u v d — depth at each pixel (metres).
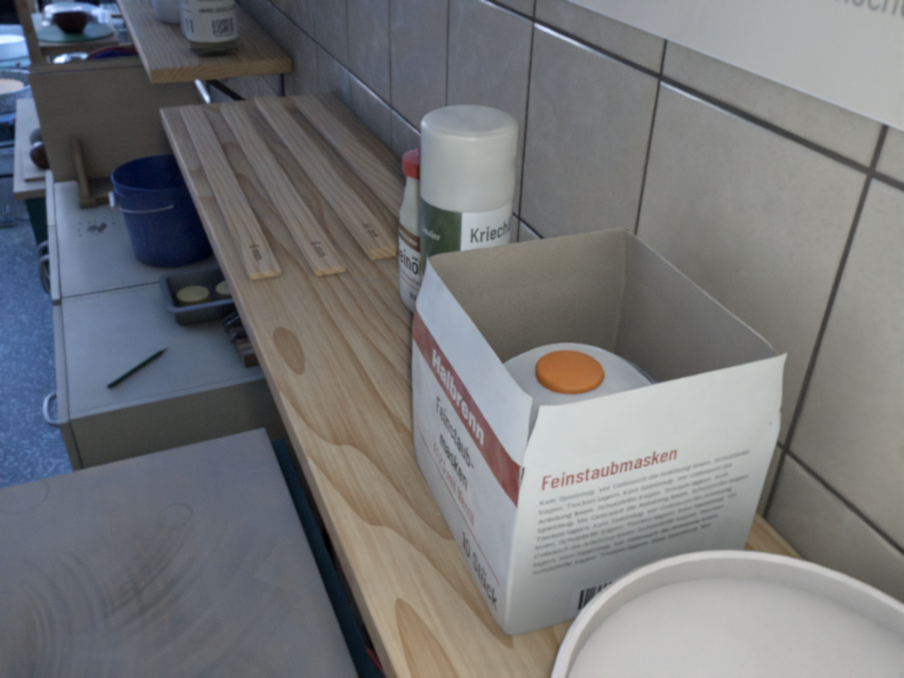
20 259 3.804
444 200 0.473
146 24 1.439
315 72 1.167
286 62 1.276
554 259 0.452
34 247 3.908
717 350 0.408
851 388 0.383
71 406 1.455
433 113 0.477
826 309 0.390
